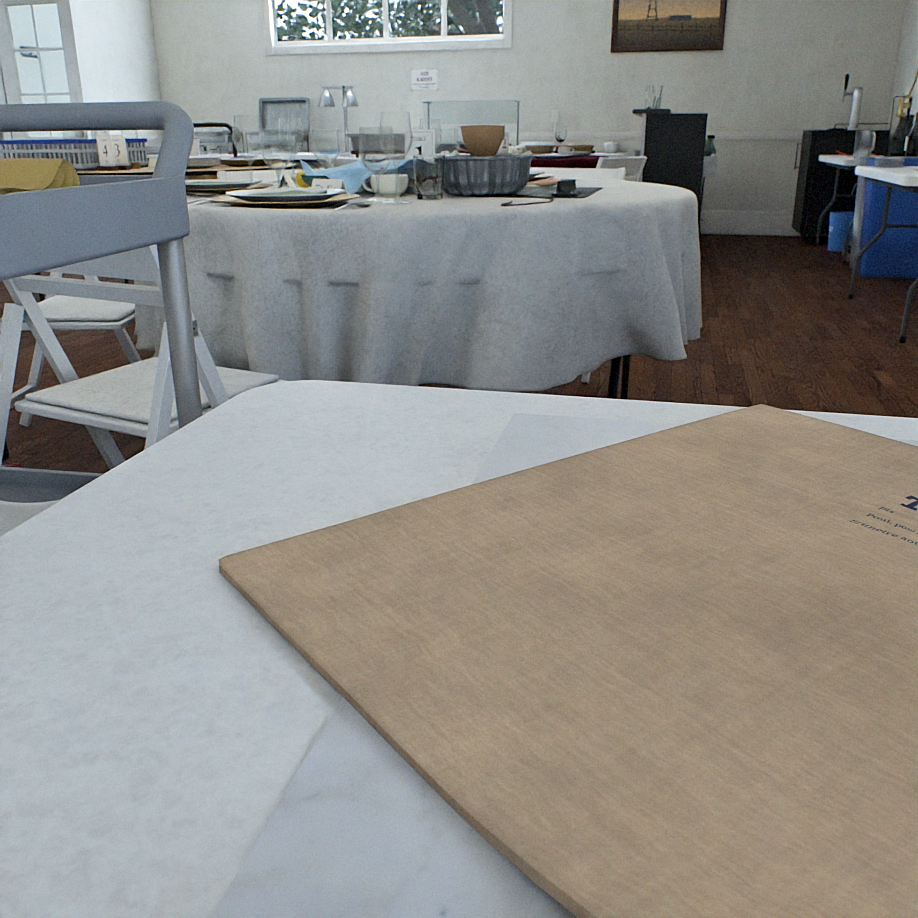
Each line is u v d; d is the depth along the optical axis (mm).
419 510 409
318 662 292
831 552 366
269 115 8801
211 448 505
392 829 226
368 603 328
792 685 278
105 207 731
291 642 309
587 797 231
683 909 191
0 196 607
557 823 222
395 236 1730
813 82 7647
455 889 208
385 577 348
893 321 4420
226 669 296
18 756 255
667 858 208
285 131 8749
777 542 375
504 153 5807
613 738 254
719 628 310
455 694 275
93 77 8057
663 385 3314
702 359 3691
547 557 363
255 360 1848
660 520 397
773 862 206
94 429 1852
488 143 2176
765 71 7708
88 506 427
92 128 936
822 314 4595
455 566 356
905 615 317
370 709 268
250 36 8687
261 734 264
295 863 216
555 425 539
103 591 347
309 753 255
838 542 374
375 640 304
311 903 204
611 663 290
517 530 388
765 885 198
